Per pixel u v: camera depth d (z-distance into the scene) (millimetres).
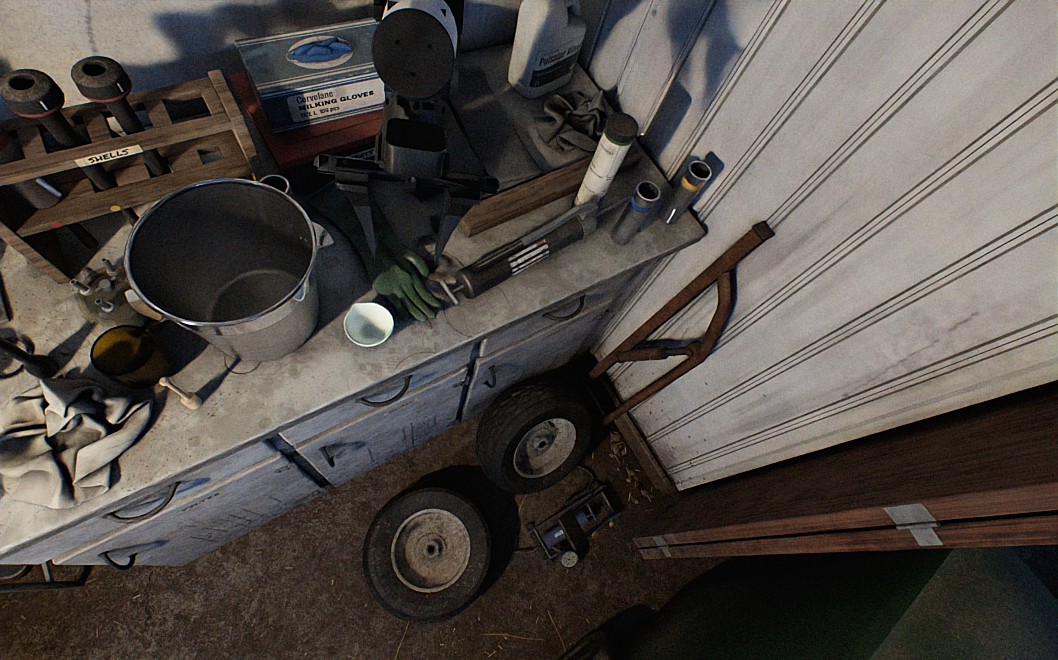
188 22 884
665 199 1170
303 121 900
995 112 664
